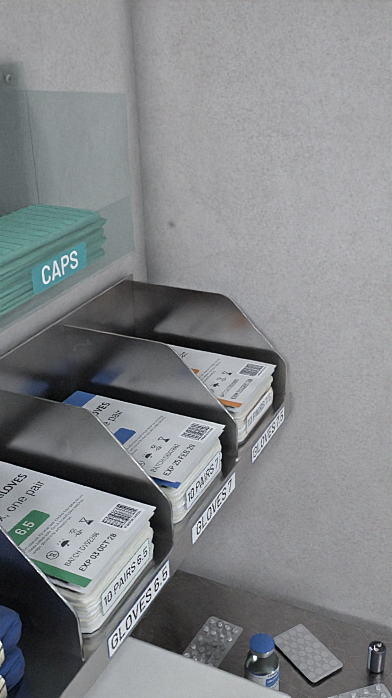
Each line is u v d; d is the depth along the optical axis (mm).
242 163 1063
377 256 1032
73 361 1024
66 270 765
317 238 1059
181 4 1011
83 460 838
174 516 852
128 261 1151
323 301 1093
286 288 1111
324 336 1115
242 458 961
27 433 860
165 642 1206
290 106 1002
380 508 1192
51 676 670
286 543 1304
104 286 1102
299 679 1135
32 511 789
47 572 707
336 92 969
